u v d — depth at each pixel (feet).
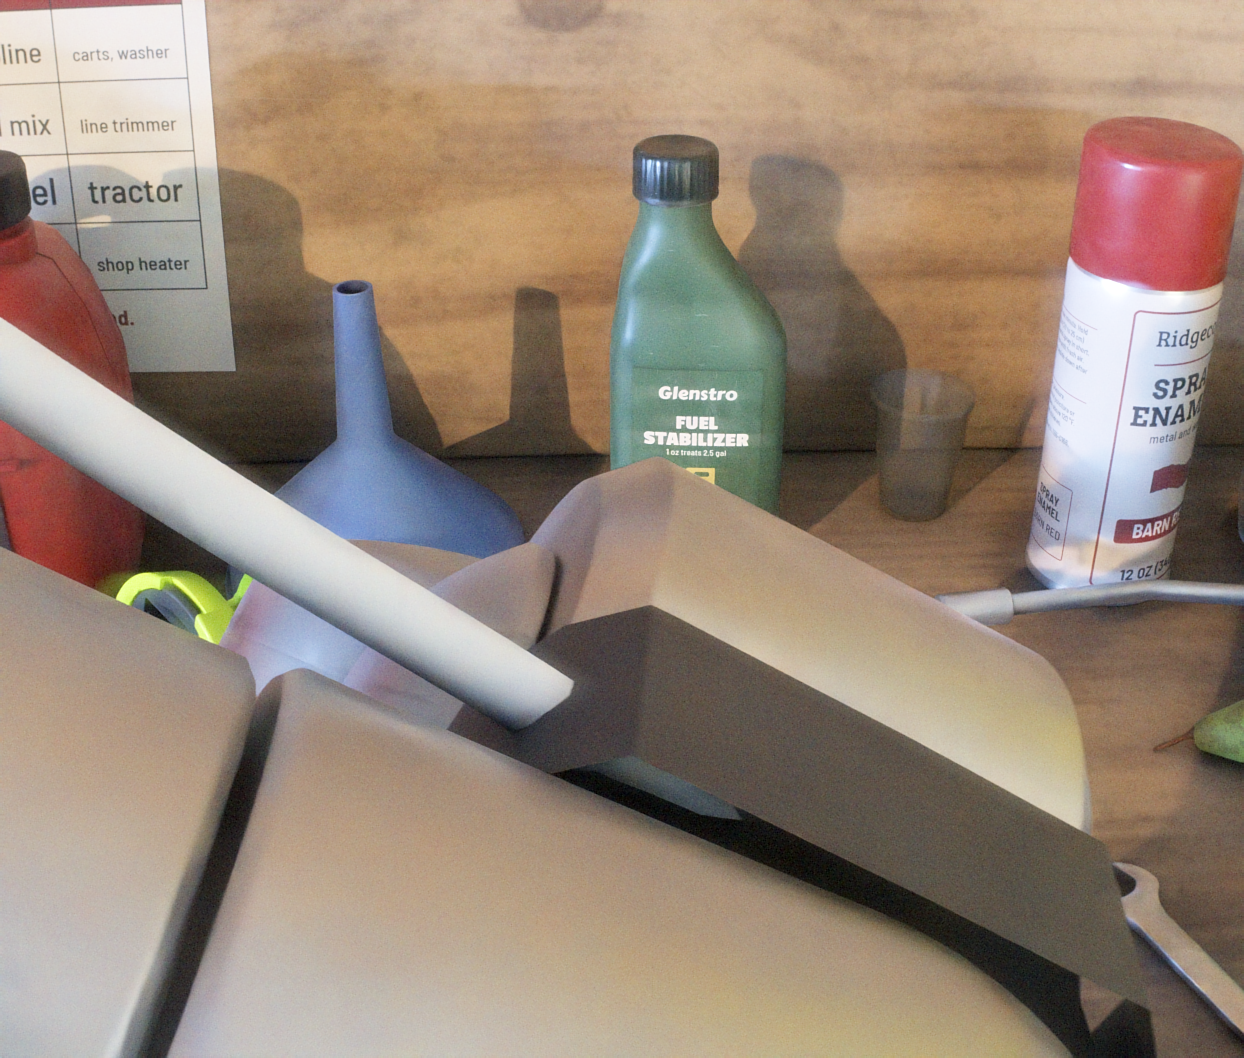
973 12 2.245
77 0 2.190
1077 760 0.382
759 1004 0.245
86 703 0.229
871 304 2.488
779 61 2.280
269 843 0.222
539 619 0.381
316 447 2.591
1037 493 2.283
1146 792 1.908
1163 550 2.225
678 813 0.324
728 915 0.262
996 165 2.370
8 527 1.941
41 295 1.950
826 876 0.331
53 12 2.197
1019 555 2.362
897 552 2.372
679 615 0.353
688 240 2.091
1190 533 2.411
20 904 0.200
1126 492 2.151
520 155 2.345
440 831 0.242
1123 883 1.774
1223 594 2.110
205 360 2.501
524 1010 0.222
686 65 2.280
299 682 0.271
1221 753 1.933
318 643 0.611
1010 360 2.545
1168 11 2.245
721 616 0.358
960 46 2.272
